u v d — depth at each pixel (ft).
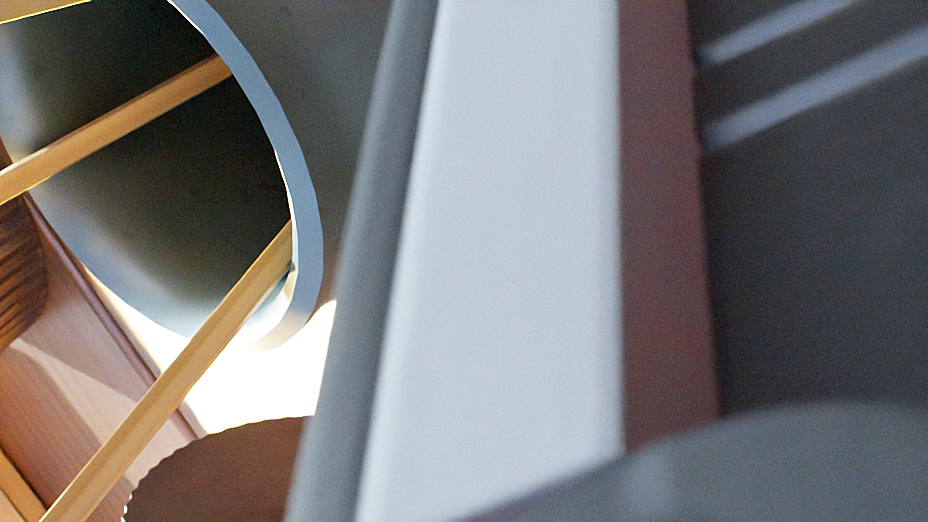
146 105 0.742
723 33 0.170
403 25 0.172
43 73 0.727
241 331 0.696
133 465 1.277
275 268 0.665
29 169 0.722
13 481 1.382
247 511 0.983
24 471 1.386
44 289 1.230
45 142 0.735
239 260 0.742
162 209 0.753
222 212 0.767
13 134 0.730
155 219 0.749
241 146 0.798
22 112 0.727
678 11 0.173
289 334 0.679
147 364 1.199
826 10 0.166
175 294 0.727
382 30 0.643
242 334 0.695
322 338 1.063
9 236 1.190
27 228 1.199
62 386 1.285
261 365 1.116
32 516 1.380
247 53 0.616
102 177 0.746
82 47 0.742
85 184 0.742
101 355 1.231
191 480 1.008
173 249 0.742
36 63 0.724
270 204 0.781
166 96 0.745
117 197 0.746
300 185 0.630
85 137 0.731
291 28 0.630
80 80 0.743
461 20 0.166
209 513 0.982
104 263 0.736
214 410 1.175
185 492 0.998
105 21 0.752
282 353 1.096
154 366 1.195
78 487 0.599
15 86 0.722
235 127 0.801
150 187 0.757
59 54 0.731
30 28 0.712
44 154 0.724
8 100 0.723
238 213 0.770
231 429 1.050
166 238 0.744
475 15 0.165
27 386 1.318
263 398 1.133
